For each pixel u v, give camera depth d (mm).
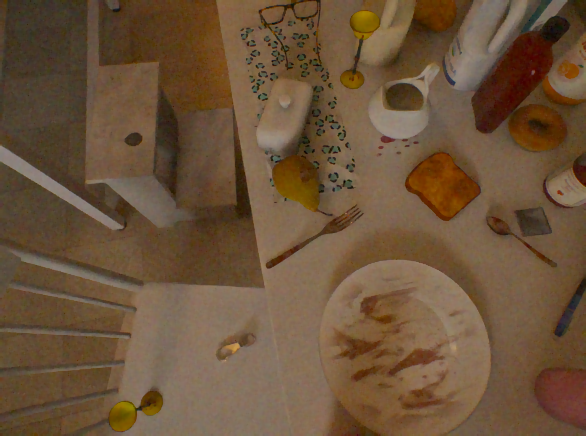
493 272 599
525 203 643
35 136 1566
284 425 779
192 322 855
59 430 1173
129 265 1365
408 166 670
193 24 1793
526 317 574
